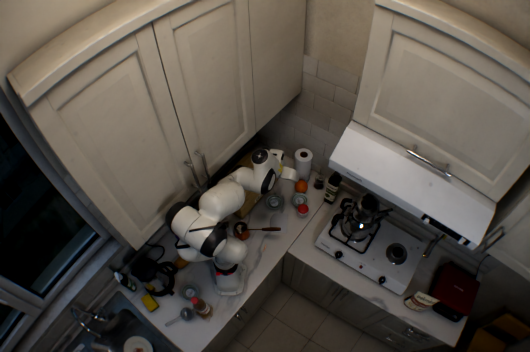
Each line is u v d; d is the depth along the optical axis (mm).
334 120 1505
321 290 1855
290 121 1727
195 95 894
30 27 559
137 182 861
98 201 752
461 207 818
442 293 1282
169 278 1449
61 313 1169
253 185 1236
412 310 1348
